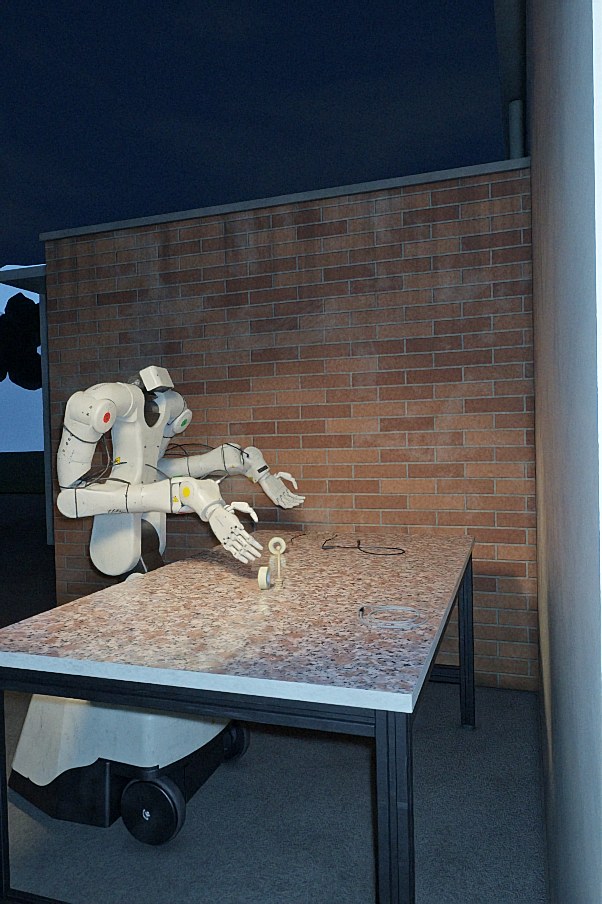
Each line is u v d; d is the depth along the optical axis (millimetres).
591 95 383
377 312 2894
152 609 1459
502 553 2745
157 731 1707
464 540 2293
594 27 370
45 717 1882
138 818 1734
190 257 3196
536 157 1717
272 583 1690
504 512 2737
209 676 1054
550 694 1294
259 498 3109
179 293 3222
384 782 975
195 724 1805
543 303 1334
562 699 830
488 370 2743
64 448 1758
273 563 1958
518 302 2695
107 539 1922
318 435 3002
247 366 3111
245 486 3132
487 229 2728
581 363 479
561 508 781
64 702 1836
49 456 6891
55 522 3513
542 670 2010
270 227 3052
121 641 1232
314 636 1235
